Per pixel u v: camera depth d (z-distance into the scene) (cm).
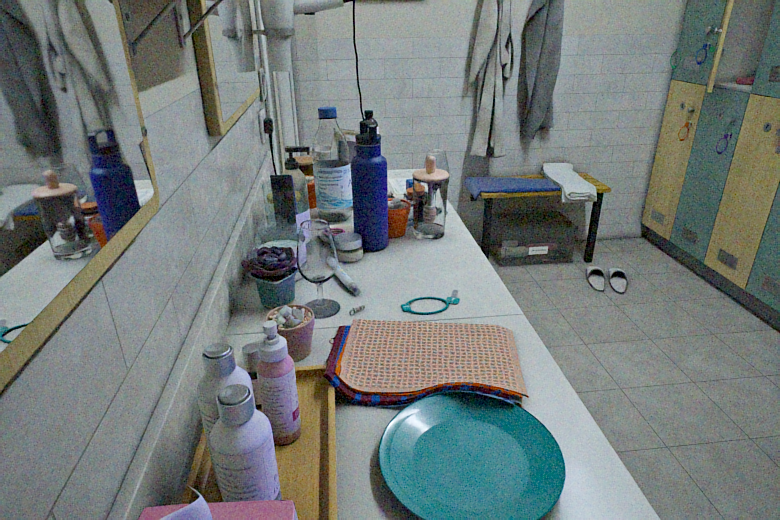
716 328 235.0
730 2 222.0
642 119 298.9
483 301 89.3
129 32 52.2
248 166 121.2
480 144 279.1
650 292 266.0
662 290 267.8
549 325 238.6
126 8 51.7
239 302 89.8
